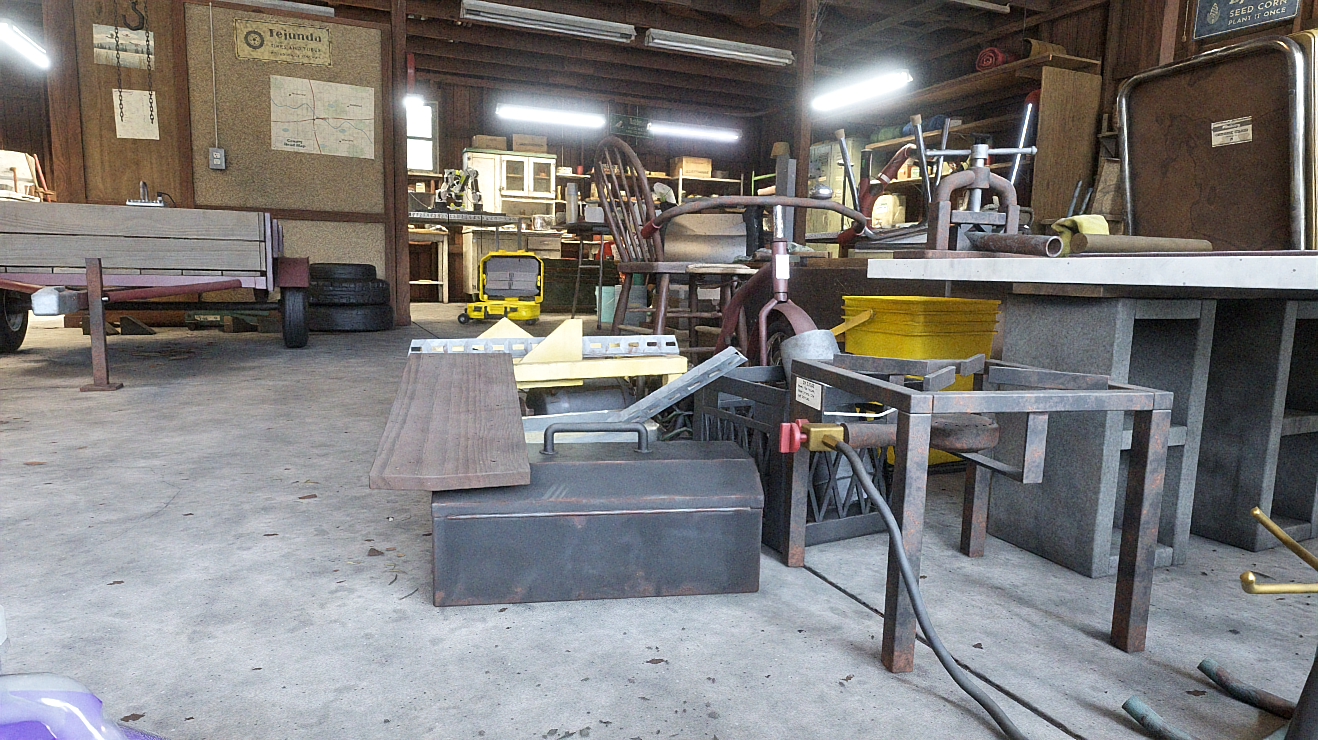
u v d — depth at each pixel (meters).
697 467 0.994
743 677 0.784
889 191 7.693
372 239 5.114
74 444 1.698
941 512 1.350
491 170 8.677
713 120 10.036
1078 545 1.081
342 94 4.931
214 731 0.674
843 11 7.484
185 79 4.570
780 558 1.114
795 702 0.740
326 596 0.952
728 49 5.731
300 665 0.788
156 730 0.673
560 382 1.470
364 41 4.944
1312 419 1.206
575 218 5.475
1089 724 0.715
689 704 0.733
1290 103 1.314
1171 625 0.926
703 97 9.702
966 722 0.714
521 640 0.851
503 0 6.251
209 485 1.412
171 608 0.910
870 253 2.503
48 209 2.750
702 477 0.984
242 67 4.694
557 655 0.820
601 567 0.954
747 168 10.406
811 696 0.752
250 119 4.746
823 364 1.002
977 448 0.904
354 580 1.002
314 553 1.093
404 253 5.221
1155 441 0.824
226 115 4.693
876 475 1.204
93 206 2.801
